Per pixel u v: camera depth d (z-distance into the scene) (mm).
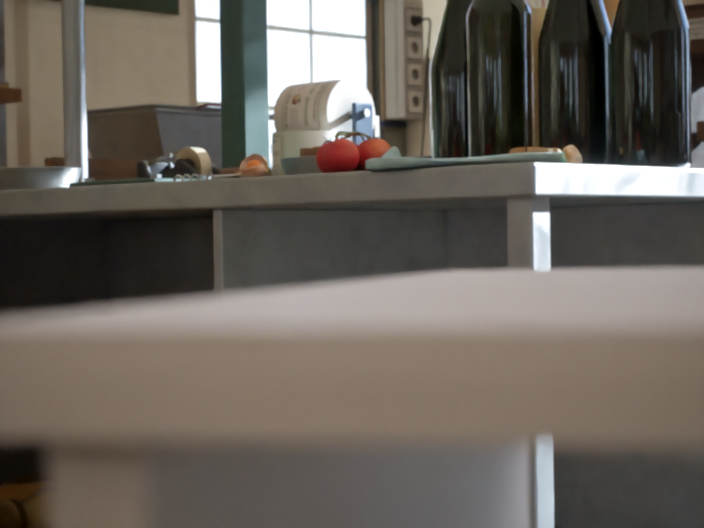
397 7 5812
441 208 2046
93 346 228
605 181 1636
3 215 2088
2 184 2122
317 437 220
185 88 5278
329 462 333
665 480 1924
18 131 4814
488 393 214
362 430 218
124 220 2541
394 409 217
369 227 2022
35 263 2464
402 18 5798
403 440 217
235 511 276
